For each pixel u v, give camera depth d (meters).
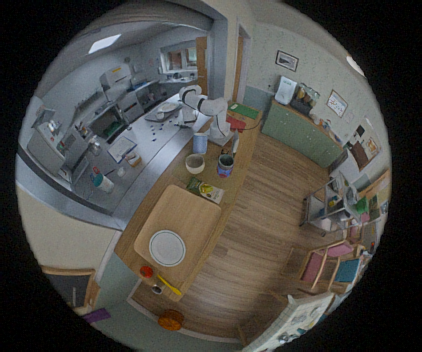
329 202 0.747
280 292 0.624
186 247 0.416
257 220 1.288
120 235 0.420
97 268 0.244
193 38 1.113
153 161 0.669
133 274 0.640
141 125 0.919
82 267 0.144
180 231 0.455
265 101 1.867
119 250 0.376
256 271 0.916
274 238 1.127
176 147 0.725
